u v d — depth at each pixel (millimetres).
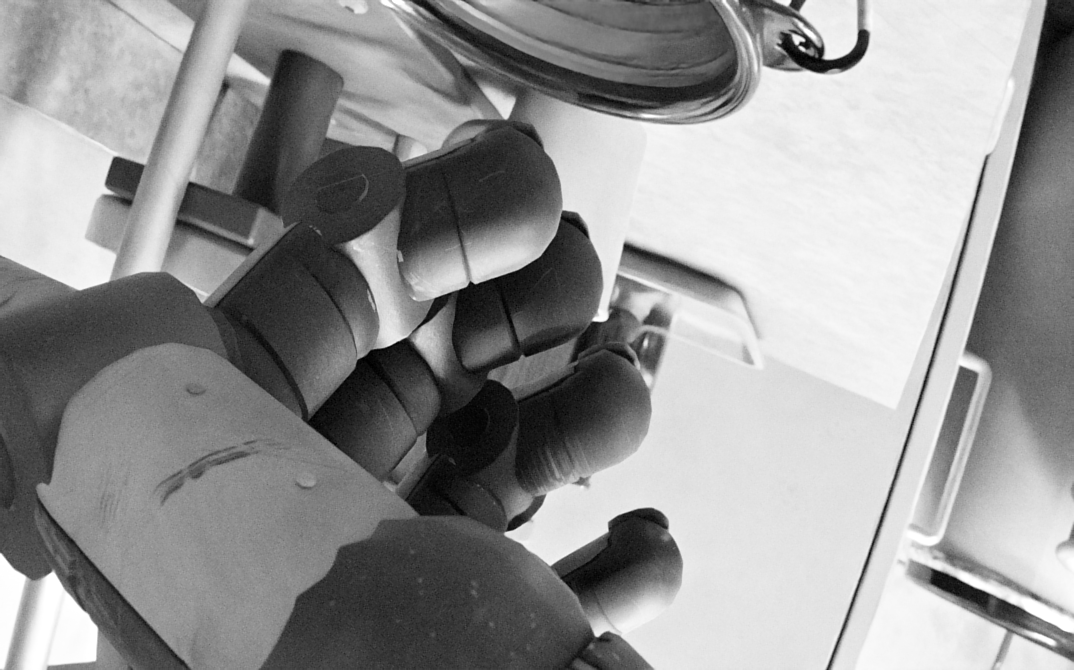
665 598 205
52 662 804
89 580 96
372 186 163
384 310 170
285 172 525
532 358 924
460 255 164
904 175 343
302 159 531
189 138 435
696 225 559
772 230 496
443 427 216
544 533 1189
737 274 626
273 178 525
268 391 153
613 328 745
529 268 187
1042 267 1313
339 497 92
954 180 322
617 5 279
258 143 526
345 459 101
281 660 80
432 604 78
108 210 485
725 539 1084
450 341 193
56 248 670
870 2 201
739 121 377
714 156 431
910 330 544
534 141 167
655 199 547
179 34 639
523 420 207
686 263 666
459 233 162
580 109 423
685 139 428
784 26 197
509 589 81
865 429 1020
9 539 110
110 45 630
